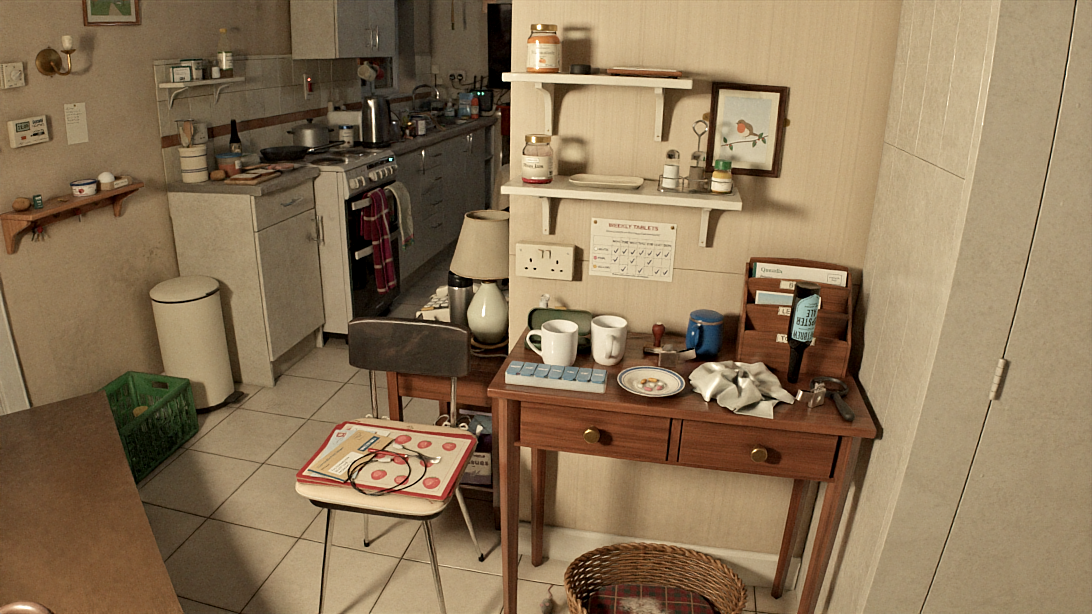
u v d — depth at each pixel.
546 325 1.570
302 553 2.074
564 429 1.490
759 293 1.614
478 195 5.561
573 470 1.994
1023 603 1.252
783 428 1.368
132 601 1.256
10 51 1.951
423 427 1.893
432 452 1.759
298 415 2.877
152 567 1.354
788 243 1.648
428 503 1.578
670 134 1.612
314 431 2.761
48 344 2.286
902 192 1.360
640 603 1.853
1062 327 1.055
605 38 1.561
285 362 3.251
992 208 1.014
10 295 2.097
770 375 1.512
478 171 5.493
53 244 2.267
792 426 1.363
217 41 3.040
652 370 1.530
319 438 2.713
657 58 1.555
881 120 1.505
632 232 1.712
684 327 1.776
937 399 1.142
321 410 2.926
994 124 0.970
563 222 1.738
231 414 2.857
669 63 1.554
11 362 2.104
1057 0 0.886
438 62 5.713
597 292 1.787
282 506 2.289
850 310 1.555
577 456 1.974
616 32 1.551
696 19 1.508
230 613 1.813
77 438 1.801
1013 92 0.948
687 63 1.547
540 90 1.532
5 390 2.084
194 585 1.901
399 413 2.135
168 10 2.680
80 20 2.226
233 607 1.836
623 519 2.023
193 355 2.751
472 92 5.552
